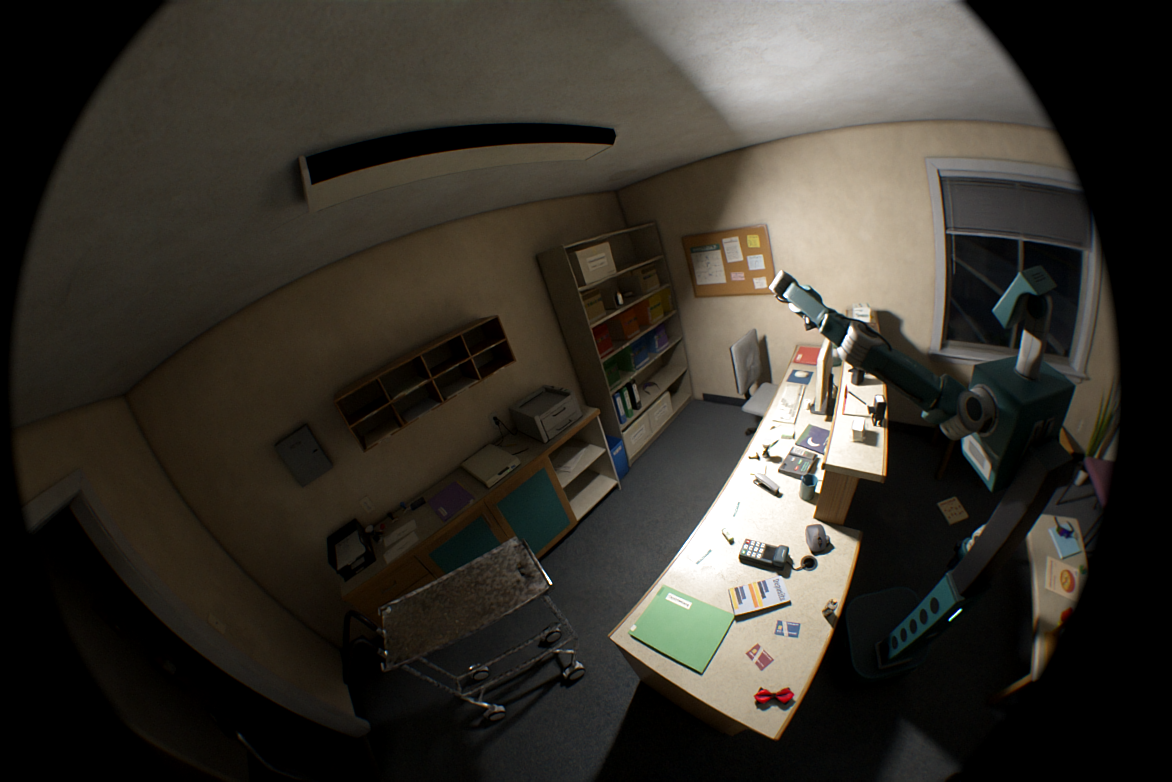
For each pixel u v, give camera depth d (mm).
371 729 1019
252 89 196
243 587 1044
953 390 353
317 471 1466
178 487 899
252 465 1246
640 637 868
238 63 132
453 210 1649
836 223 1552
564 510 2193
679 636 822
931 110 494
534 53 460
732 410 3017
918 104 498
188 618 500
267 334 1266
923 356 1394
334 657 1393
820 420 1442
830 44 347
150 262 316
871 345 493
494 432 2302
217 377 1084
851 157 1206
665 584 1038
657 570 1797
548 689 1257
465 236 1963
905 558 996
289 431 1399
